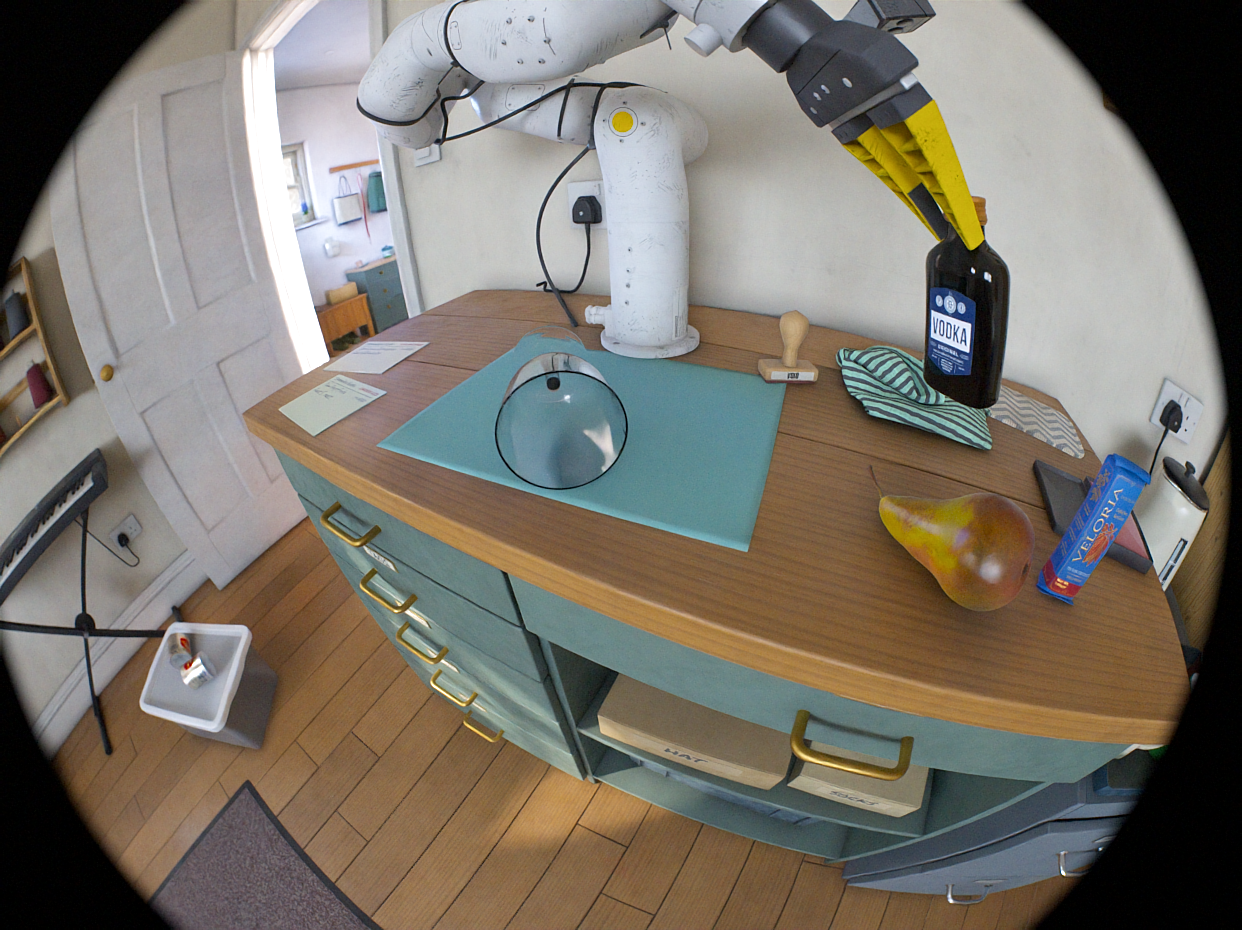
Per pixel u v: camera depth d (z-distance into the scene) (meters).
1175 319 0.207
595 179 0.639
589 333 0.579
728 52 0.416
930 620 0.201
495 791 0.842
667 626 0.242
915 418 0.348
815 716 0.262
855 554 0.249
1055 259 0.336
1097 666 0.134
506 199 0.733
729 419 0.383
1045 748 0.163
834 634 0.206
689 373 0.462
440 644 0.609
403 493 0.325
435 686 0.707
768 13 0.130
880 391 0.394
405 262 0.923
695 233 0.624
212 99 0.673
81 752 0.522
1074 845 0.154
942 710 0.173
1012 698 0.146
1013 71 0.210
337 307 3.087
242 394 1.273
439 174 0.756
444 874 0.657
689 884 0.642
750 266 0.614
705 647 0.237
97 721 0.670
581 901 0.624
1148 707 0.088
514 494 0.317
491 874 0.670
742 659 0.228
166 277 0.846
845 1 0.281
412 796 0.813
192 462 1.135
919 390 0.381
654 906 0.606
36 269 0.390
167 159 0.654
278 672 1.059
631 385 0.445
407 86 0.290
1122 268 0.256
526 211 0.732
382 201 3.261
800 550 0.257
